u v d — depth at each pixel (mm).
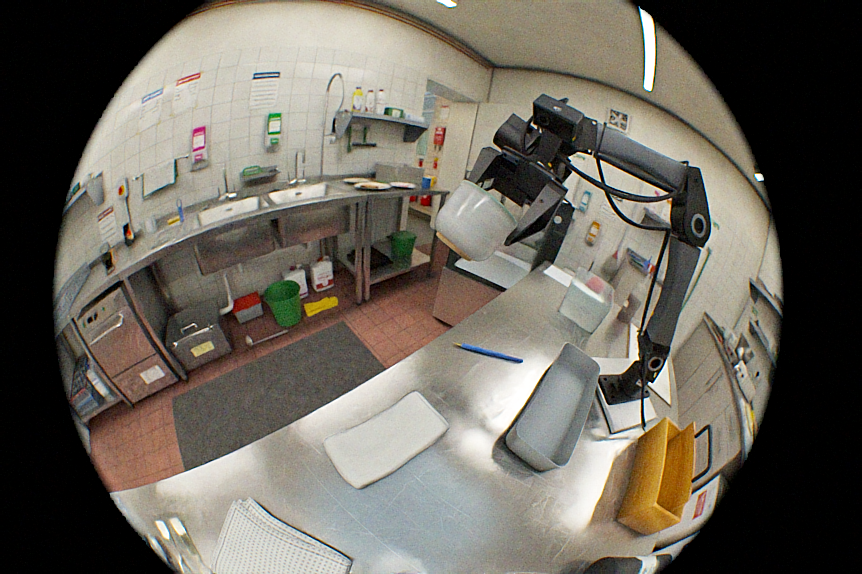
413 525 177
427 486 222
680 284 195
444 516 189
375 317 1769
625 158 193
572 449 222
